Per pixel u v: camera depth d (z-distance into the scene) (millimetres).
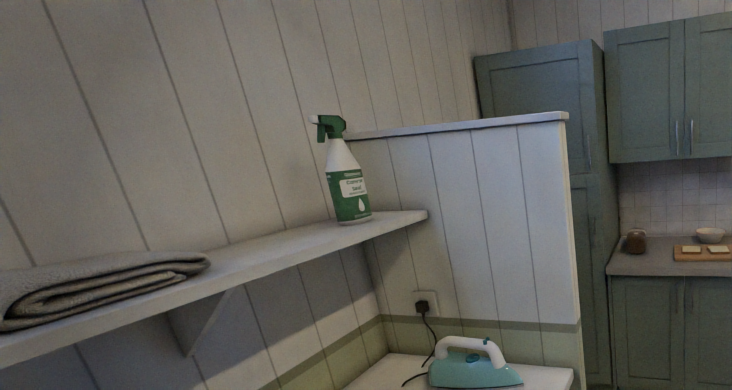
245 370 885
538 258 1067
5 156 570
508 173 1015
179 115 770
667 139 1982
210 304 703
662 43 1859
